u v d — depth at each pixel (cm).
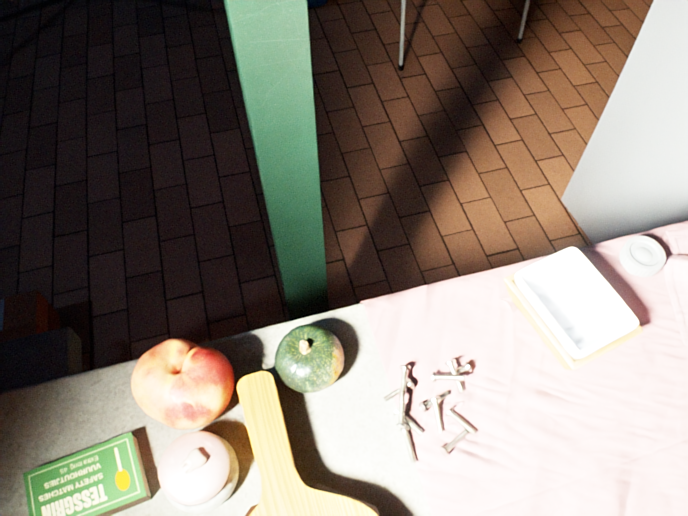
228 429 56.8
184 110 211.7
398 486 54.0
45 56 230.0
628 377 60.2
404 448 55.9
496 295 65.4
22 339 99.7
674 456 55.4
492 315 64.1
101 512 50.3
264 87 60.0
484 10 249.7
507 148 202.9
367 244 179.0
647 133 141.7
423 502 53.2
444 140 204.8
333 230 181.9
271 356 61.1
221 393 52.9
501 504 53.0
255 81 59.1
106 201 187.3
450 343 62.2
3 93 217.3
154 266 173.4
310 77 60.6
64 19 244.5
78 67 225.7
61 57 229.4
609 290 60.4
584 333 60.5
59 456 54.9
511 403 58.5
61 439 55.8
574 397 58.9
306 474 54.5
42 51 231.9
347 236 180.6
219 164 197.0
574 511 52.7
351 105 214.4
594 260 68.2
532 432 56.9
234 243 178.5
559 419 57.6
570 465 55.1
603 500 53.2
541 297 62.7
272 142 66.8
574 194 179.8
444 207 187.7
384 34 238.8
